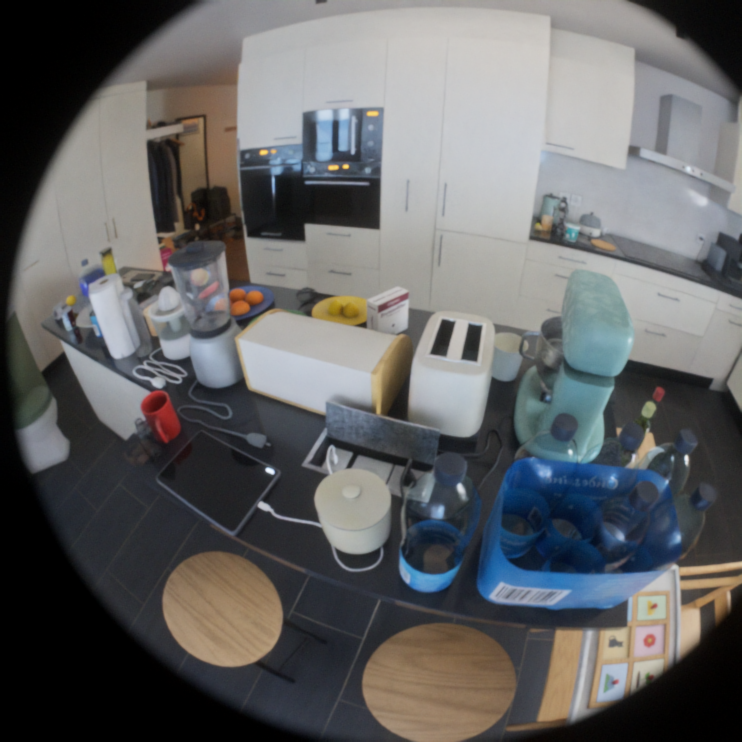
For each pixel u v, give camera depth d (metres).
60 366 2.104
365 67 1.810
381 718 0.427
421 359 0.724
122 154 2.250
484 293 2.483
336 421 0.757
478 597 0.492
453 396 0.710
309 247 2.649
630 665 0.404
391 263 2.549
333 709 0.751
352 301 1.280
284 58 1.842
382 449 0.754
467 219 2.236
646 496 0.297
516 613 0.462
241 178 2.440
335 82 1.904
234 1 1.049
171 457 0.667
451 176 2.108
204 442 0.707
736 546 1.184
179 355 0.943
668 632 0.444
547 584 0.365
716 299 1.945
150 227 2.957
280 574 1.232
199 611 0.571
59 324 1.082
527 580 0.365
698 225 2.202
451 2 1.391
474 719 0.426
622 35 1.296
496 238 2.256
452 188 2.150
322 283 2.794
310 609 1.119
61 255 1.925
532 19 1.400
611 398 0.656
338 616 1.110
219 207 4.251
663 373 2.446
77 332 1.040
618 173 2.245
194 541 1.270
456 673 0.532
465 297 2.539
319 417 0.827
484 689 0.493
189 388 0.862
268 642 0.552
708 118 1.693
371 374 0.711
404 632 0.622
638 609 0.516
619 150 1.882
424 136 2.004
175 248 3.874
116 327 0.886
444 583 0.451
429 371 0.702
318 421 0.816
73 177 1.787
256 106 2.092
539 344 0.824
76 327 1.070
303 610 1.110
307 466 0.704
